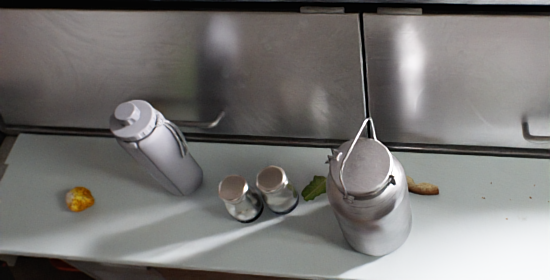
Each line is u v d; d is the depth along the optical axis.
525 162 1.009
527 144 1.002
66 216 1.047
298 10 0.933
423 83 0.966
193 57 1.003
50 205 1.062
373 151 0.803
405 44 0.931
